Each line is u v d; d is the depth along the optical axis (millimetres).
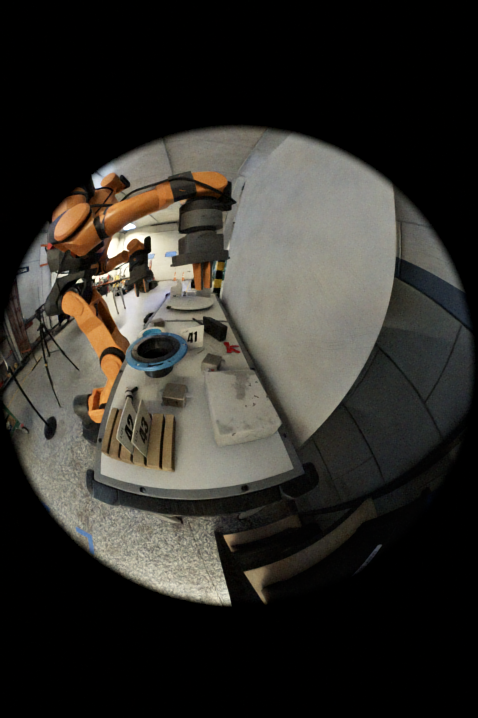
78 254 78
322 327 257
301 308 313
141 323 2081
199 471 211
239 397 303
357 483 243
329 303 230
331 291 218
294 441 336
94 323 340
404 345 179
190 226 169
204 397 351
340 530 95
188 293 1071
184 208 140
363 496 177
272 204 309
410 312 138
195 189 96
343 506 213
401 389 188
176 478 189
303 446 578
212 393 299
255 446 270
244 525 450
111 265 384
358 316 171
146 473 176
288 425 368
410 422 136
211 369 411
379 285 114
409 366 164
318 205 143
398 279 143
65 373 862
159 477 180
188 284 5456
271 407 294
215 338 572
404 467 96
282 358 404
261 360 531
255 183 359
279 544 204
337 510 245
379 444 224
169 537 278
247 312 650
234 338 608
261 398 309
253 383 342
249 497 182
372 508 106
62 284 145
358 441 309
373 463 219
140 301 3115
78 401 458
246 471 225
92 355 1256
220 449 255
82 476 297
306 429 298
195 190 98
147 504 126
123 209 66
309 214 186
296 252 288
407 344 168
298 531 248
